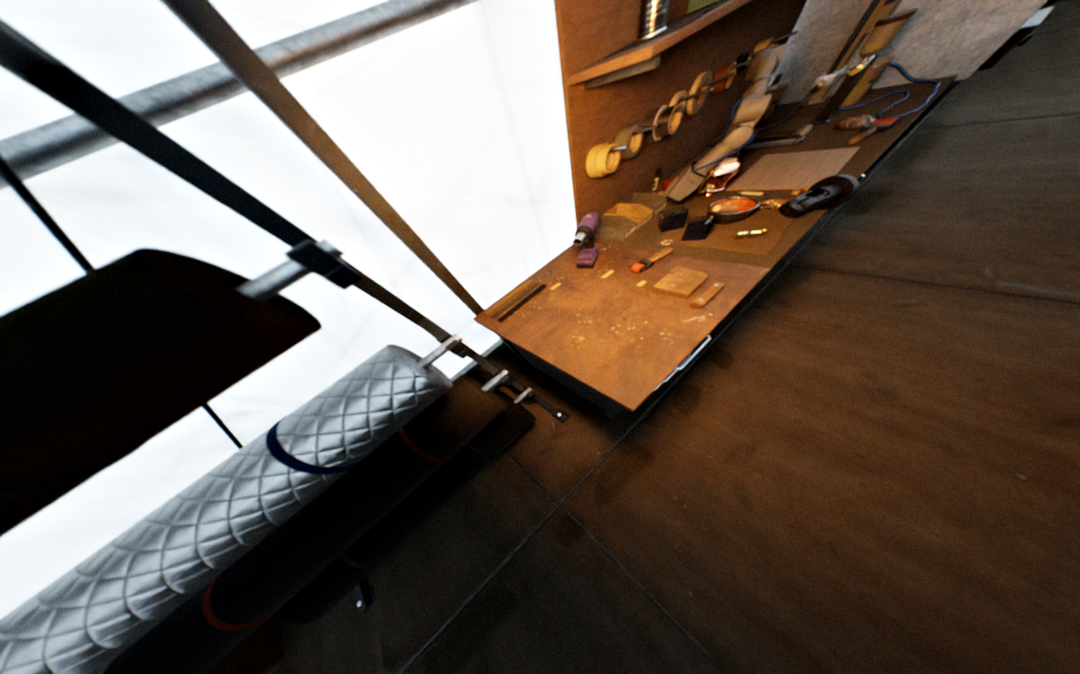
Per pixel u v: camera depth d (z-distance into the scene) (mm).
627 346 680
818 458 975
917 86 1049
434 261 708
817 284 1439
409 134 750
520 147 1005
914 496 843
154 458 861
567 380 1120
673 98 895
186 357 234
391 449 740
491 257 1291
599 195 986
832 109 1065
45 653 348
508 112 892
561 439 1331
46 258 501
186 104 438
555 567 1012
